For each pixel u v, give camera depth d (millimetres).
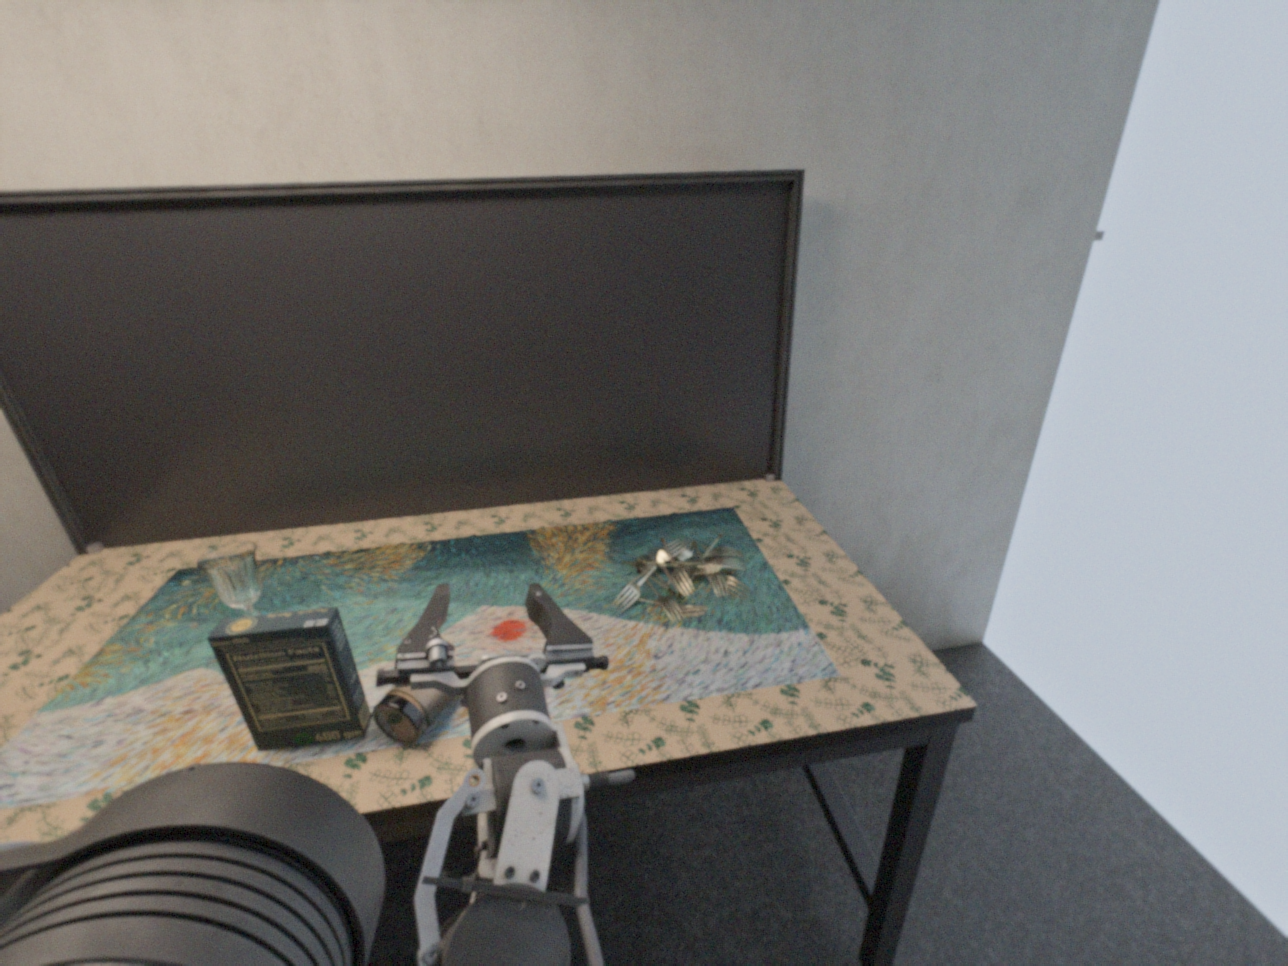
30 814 689
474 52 1036
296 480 1242
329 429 1210
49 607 1055
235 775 193
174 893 156
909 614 1825
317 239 1064
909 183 1273
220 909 156
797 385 1425
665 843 1369
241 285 1074
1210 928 1181
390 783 712
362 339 1148
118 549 1231
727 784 1501
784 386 1329
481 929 292
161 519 1228
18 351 1057
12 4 904
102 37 938
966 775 1504
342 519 1297
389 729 755
